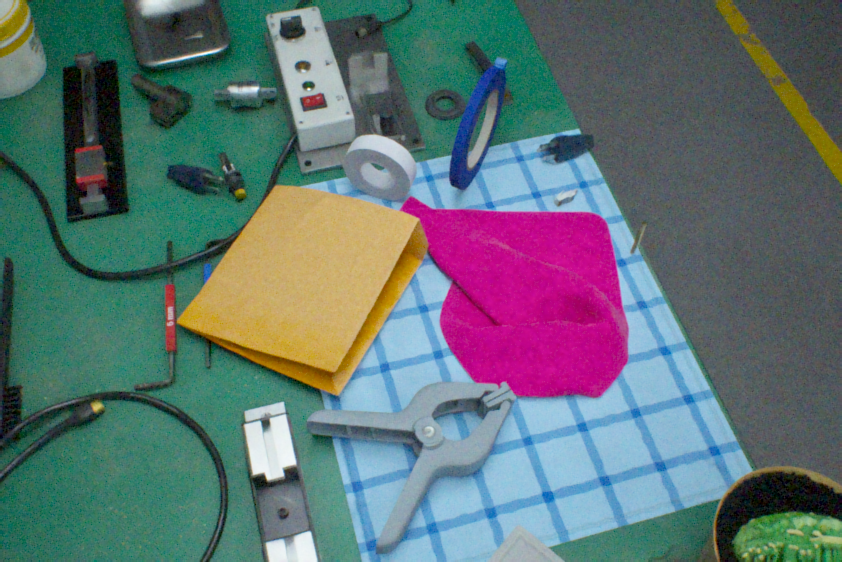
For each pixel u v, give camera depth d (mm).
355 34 1010
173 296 810
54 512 706
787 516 574
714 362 1710
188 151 919
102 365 779
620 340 771
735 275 1823
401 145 916
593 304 779
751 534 568
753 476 621
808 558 549
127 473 724
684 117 2070
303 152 910
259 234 830
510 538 694
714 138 2034
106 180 876
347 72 976
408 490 681
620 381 772
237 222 868
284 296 783
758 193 1944
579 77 2142
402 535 676
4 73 928
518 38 1017
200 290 823
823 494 611
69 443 739
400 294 813
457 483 720
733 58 2182
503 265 812
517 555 687
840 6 2292
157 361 782
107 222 867
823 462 1598
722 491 717
